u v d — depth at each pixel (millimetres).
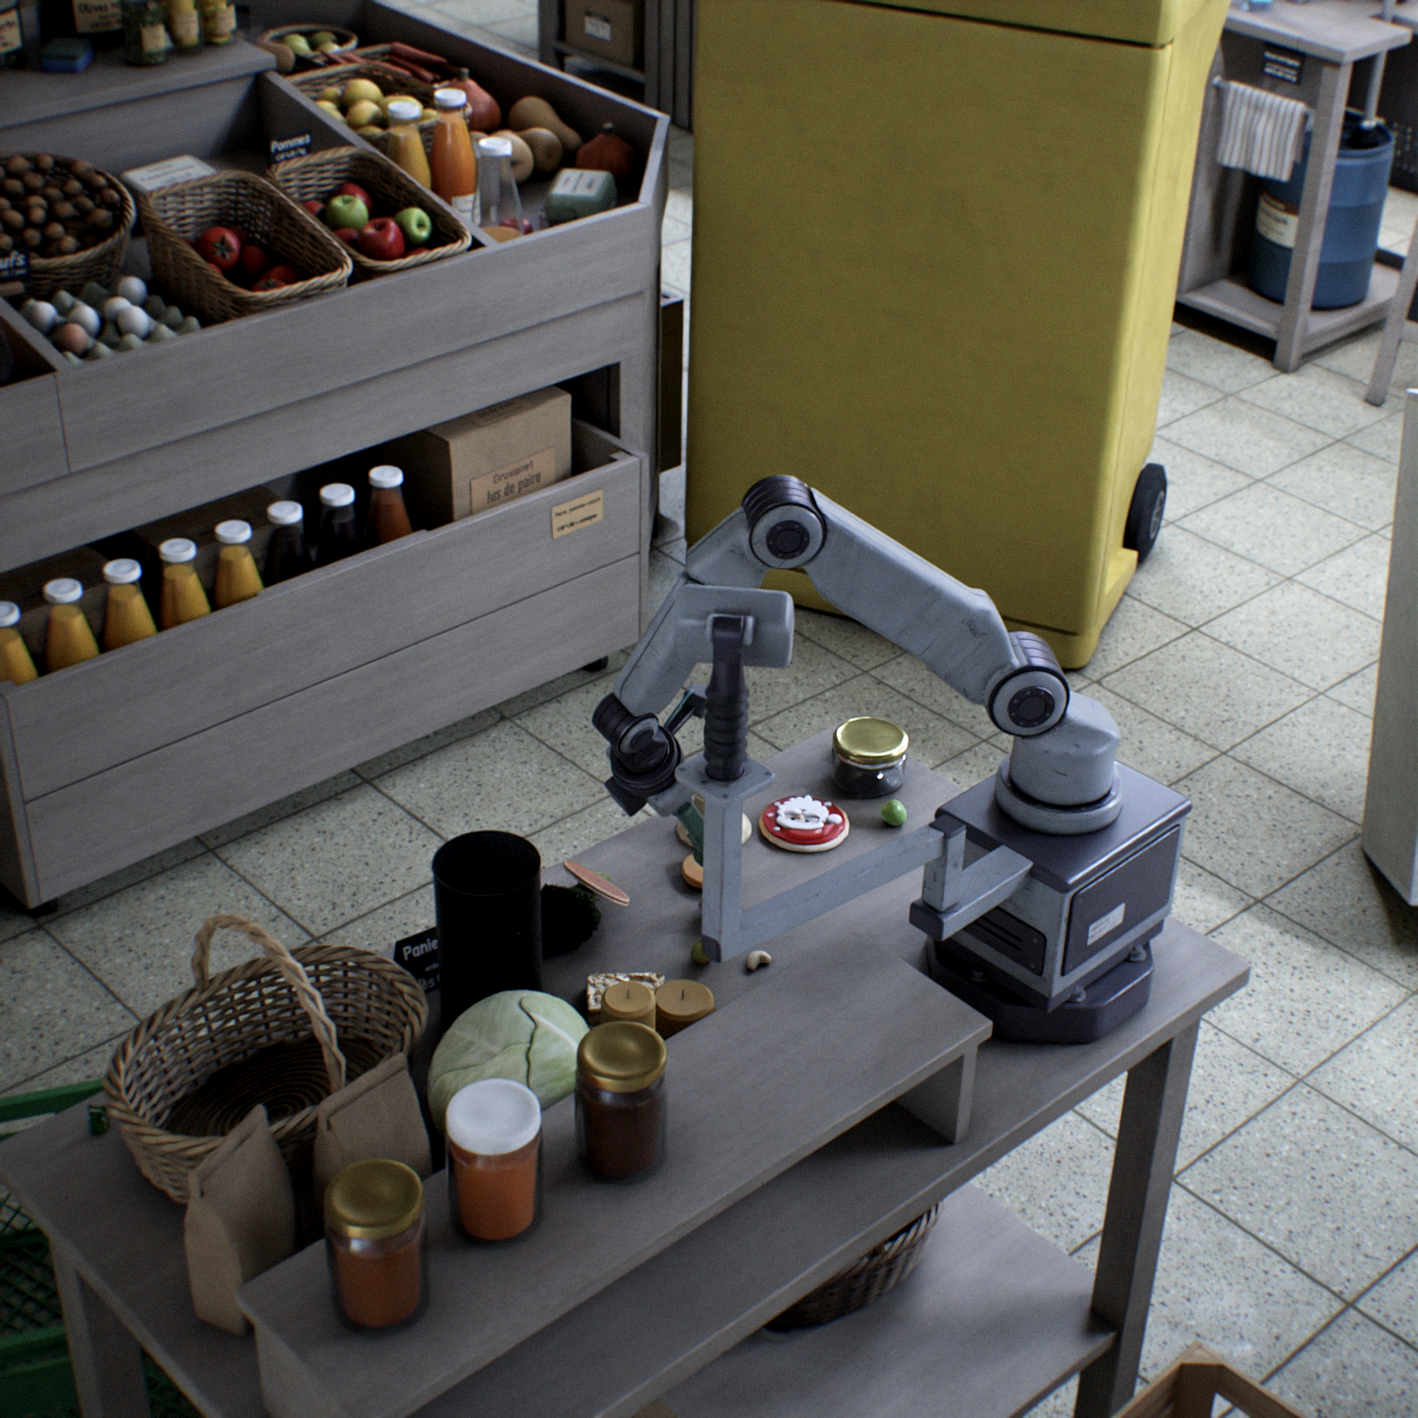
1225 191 5514
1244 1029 3432
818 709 4125
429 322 3618
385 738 3808
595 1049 1845
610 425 4050
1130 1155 2496
